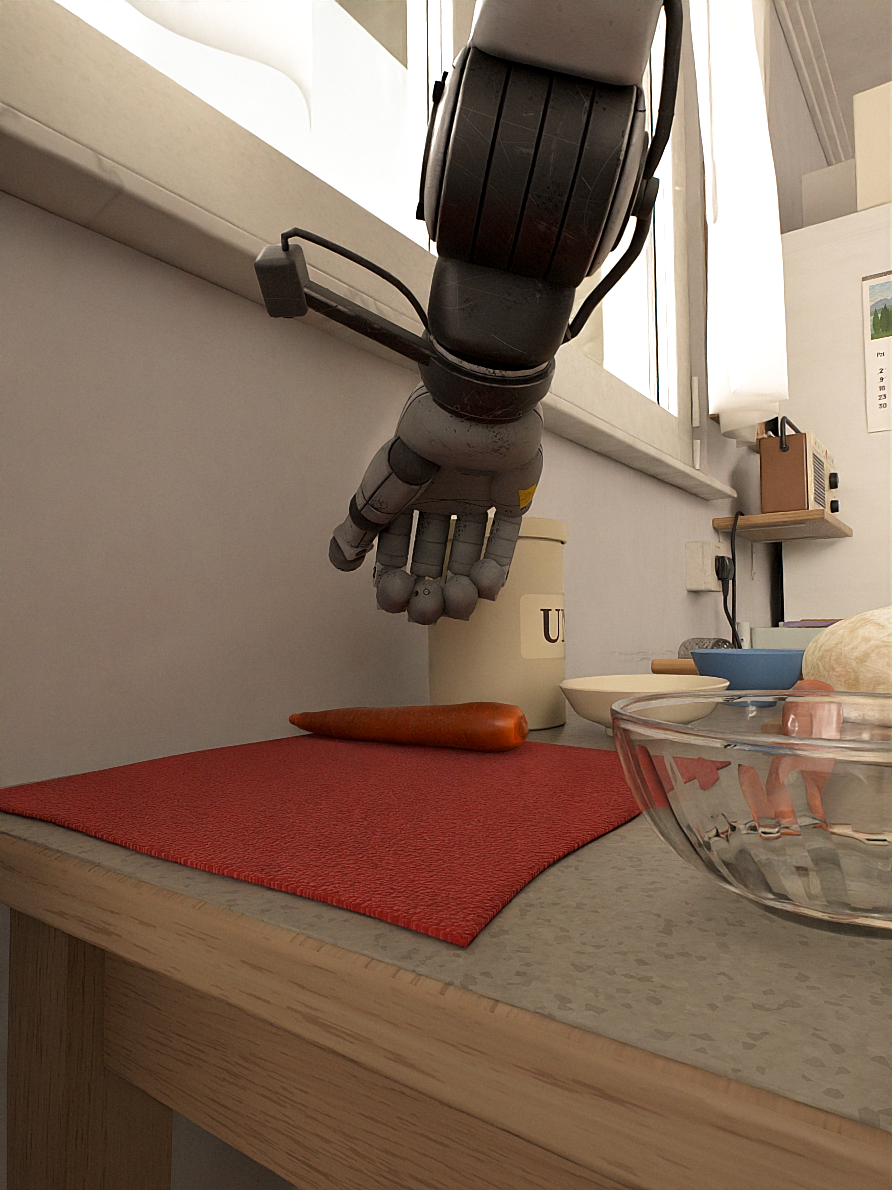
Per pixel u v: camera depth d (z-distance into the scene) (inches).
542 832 10.15
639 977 6.15
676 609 47.72
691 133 55.93
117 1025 12.08
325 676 22.04
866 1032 5.30
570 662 35.18
